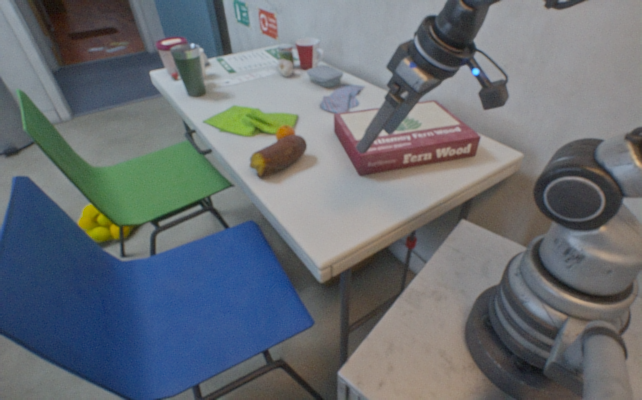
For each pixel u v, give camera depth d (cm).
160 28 400.0
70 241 76.1
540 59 78.5
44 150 86.4
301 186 77.6
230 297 89.6
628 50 65.4
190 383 72.3
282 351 125.1
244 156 87.9
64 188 204.7
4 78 241.2
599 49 69.0
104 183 126.4
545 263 40.8
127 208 117.0
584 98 74.3
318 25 142.7
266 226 175.4
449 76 39.2
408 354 53.1
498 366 47.1
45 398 114.7
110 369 65.9
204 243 103.4
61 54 411.1
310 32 149.3
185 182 128.8
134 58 392.3
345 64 137.6
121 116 277.6
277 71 134.9
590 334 29.7
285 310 85.5
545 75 78.9
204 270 96.5
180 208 116.8
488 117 94.7
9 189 205.3
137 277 93.2
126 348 74.5
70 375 120.3
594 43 69.3
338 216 69.7
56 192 201.9
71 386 117.5
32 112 101.6
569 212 35.3
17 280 54.1
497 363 47.3
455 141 80.6
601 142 35.9
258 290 90.9
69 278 68.5
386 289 144.4
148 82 333.8
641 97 66.4
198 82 114.8
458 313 58.3
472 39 36.5
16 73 243.4
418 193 74.7
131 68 366.3
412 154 79.8
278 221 69.9
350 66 135.5
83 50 421.5
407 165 81.5
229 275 95.1
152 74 136.1
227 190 199.3
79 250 78.0
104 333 70.6
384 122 44.4
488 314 53.0
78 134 256.0
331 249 62.9
